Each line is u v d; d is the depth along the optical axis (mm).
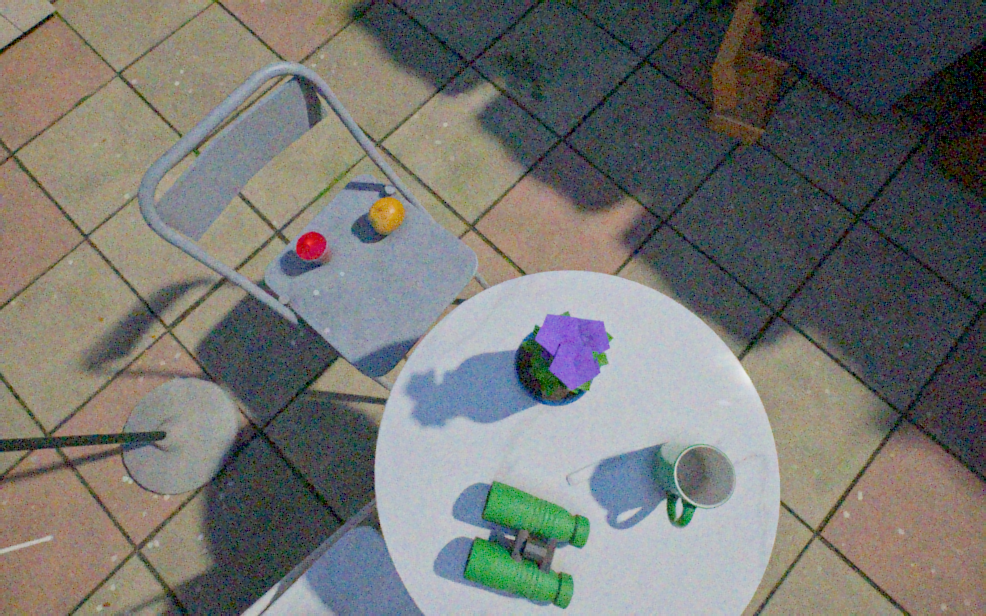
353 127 933
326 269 1041
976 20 1194
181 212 816
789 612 1274
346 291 1029
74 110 1673
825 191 1569
